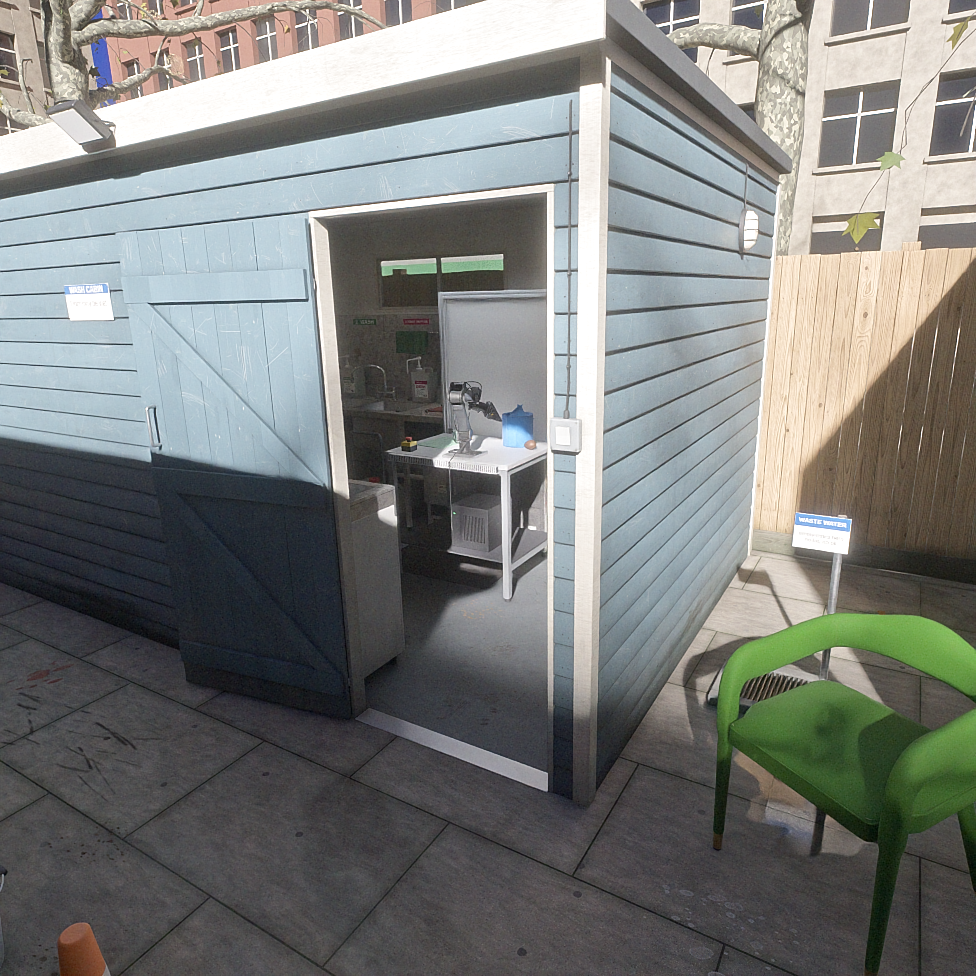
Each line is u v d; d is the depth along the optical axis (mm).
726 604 3865
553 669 2305
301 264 2393
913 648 1976
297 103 2147
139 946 1890
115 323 3117
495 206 4725
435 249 5232
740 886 2033
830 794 1714
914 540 4147
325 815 2354
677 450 2812
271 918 1966
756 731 1948
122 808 2410
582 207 1868
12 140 2987
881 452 4126
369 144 2186
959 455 3924
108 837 2280
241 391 2636
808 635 2099
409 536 4403
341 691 2813
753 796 2394
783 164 3762
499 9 1748
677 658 3233
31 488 3906
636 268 2164
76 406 3453
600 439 2048
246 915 1977
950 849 2148
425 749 2686
